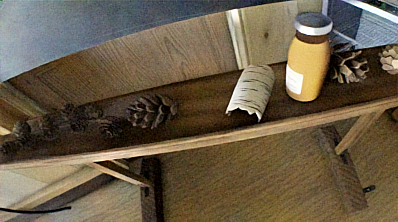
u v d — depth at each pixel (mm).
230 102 351
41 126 424
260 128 325
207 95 398
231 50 1154
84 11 249
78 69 839
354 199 896
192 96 405
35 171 1020
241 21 931
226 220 1093
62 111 411
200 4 263
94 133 406
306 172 1150
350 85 338
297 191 1097
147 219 1085
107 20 268
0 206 1080
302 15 237
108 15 261
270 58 1238
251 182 1198
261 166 1243
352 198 902
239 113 359
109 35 290
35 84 770
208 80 420
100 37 291
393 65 298
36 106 812
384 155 1064
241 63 1223
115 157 378
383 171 1011
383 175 998
